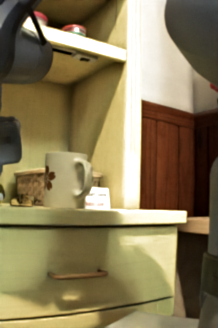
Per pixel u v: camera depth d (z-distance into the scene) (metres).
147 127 1.460
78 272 0.649
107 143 1.008
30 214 0.590
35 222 0.594
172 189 1.518
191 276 0.908
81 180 0.751
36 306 0.593
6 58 0.421
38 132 1.164
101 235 0.684
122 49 0.950
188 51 0.237
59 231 0.634
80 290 0.648
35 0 0.407
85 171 0.705
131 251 0.722
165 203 1.489
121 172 0.936
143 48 1.515
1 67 0.425
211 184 0.296
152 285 0.749
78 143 1.163
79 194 0.714
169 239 0.785
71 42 0.857
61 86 1.224
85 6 1.104
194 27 0.220
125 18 0.980
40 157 1.163
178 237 0.887
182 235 0.895
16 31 0.419
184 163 1.571
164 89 1.567
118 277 0.699
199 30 0.218
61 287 0.626
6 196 1.086
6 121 0.628
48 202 0.737
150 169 1.453
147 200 1.433
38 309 0.595
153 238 0.758
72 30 0.896
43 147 1.172
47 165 0.752
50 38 0.823
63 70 1.085
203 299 0.285
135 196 0.931
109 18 1.062
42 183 0.885
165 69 1.583
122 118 0.952
